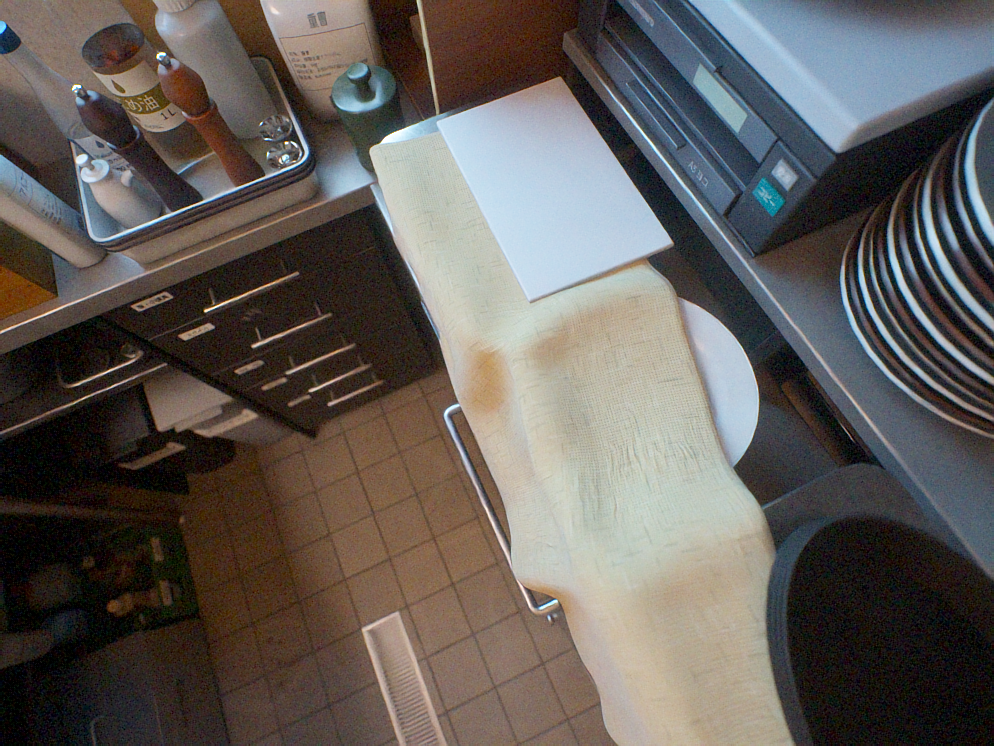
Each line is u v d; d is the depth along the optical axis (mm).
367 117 588
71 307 646
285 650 1305
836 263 426
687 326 430
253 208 642
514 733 1209
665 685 293
